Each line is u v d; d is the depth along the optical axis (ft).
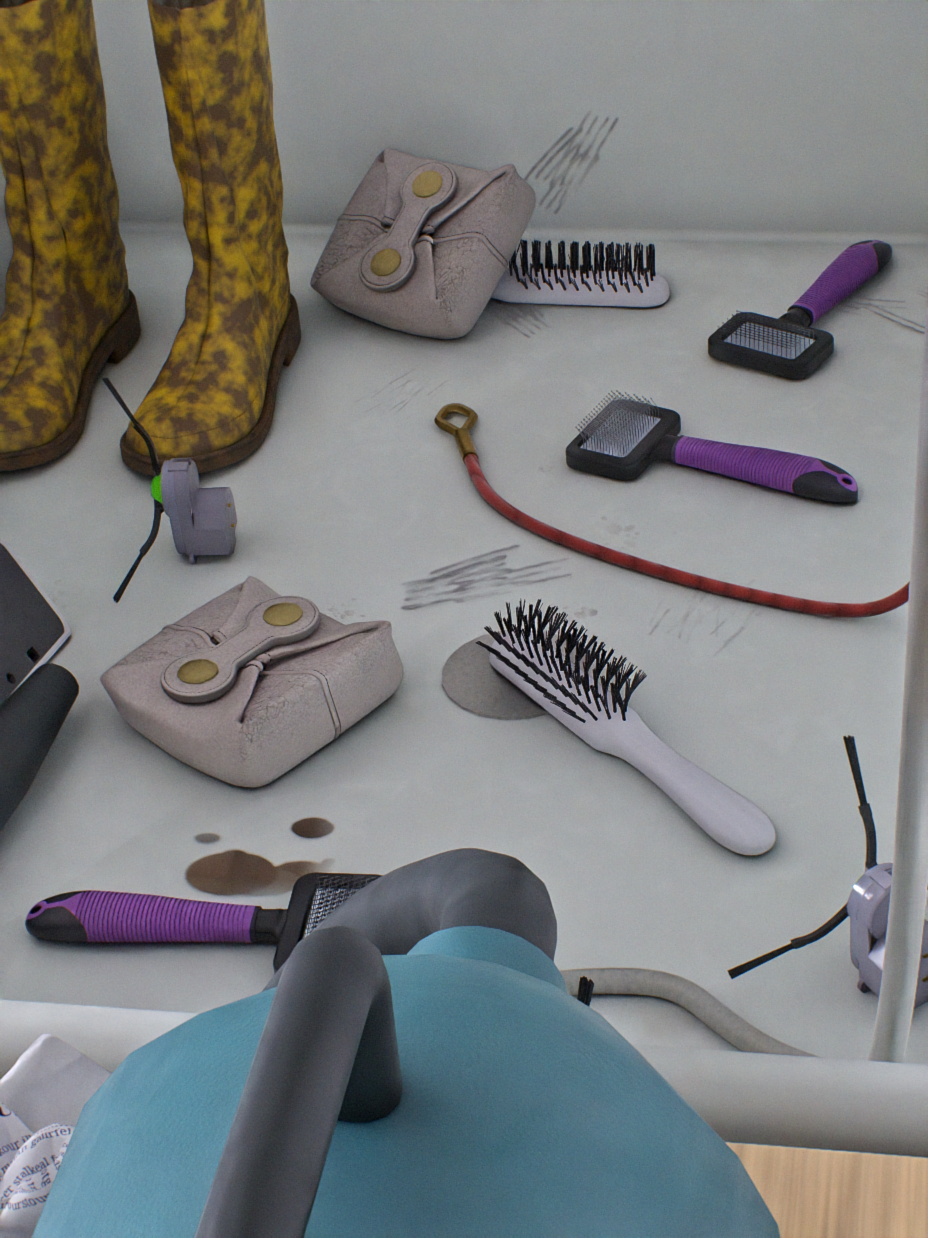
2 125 5.259
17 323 5.417
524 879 2.338
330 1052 1.565
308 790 4.401
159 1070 1.847
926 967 3.847
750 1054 2.680
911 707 2.754
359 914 2.660
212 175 5.233
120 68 5.949
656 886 4.141
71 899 4.117
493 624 4.757
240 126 5.213
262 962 4.060
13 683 4.667
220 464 5.220
